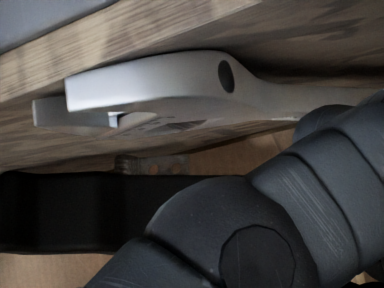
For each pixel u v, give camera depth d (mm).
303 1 182
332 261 134
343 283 139
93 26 207
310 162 137
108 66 207
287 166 136
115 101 205
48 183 453
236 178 139
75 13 206
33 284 661
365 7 202
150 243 130
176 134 432
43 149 378
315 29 217
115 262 131
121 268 129
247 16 186
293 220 132
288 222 131
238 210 129
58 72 216
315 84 336
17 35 220
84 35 209
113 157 500
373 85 383
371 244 137
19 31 219
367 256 138
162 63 204
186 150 562
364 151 138
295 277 128
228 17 183
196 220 129
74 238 443
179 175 462
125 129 242
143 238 133
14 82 228
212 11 182
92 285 130
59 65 216
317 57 266
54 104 232
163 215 135
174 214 133
